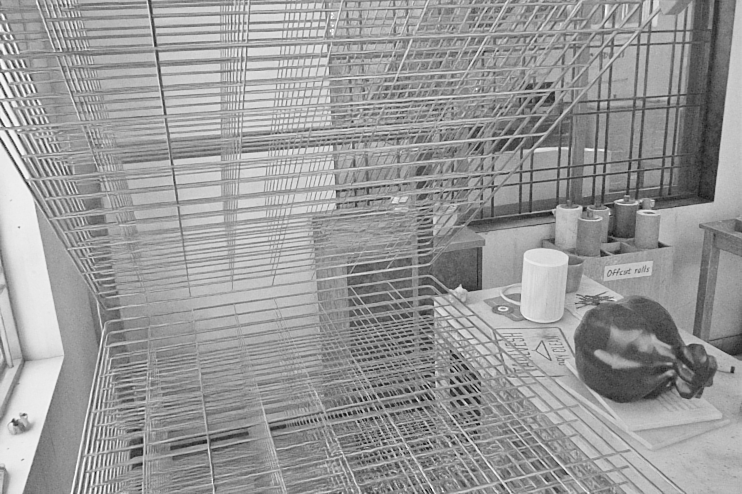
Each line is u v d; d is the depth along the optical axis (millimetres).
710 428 1342
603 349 1381
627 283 2600
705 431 1339
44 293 1697
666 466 1240
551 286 1815
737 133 2940
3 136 1570
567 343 1742
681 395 1298
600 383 1401
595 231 2524
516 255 2779
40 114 867
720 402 1441
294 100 2335
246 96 2283
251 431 1393
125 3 779
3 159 1583
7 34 751
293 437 1409
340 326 2197
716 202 3014
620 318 1407
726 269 3145
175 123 2240
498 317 1920
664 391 1432
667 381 1367
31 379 1635
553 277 1806
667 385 1378
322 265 2363
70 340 1881
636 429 1333
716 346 3253
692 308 3150
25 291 1682
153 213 2302
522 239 2766
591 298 2026
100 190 1291
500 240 2737
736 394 1469
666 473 1221
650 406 1395
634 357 1348
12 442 1373
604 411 1406
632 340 1366
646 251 2583
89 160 1255
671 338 1350
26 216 1634
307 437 1280
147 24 2130
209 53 2210
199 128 2268
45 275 1686
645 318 1402
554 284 1814
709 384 1300
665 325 1371
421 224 1495
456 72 807
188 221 2345
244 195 1065
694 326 2902
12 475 1265
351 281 2024
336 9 652
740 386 1501
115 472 1192
